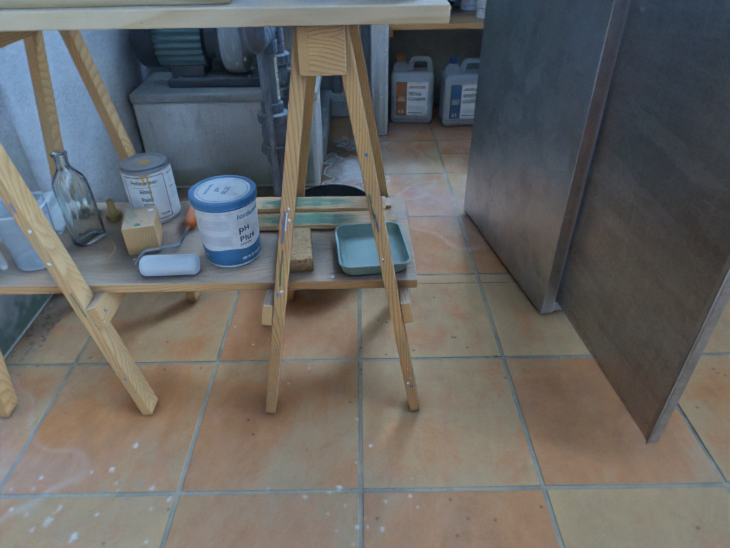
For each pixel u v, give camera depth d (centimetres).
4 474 97.4
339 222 108.0
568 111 107.5
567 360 118.9
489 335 125.9
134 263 99.1
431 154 213.1
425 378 115.1
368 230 105.3
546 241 122.9
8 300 122.9
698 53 76.4
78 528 88.8
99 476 96.7
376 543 86.0
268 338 126.2
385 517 89.6
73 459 99.8
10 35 84.7
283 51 152.5
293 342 124.9
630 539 86.0
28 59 101.8
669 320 87.2
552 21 109.1
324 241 104.4
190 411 108.7
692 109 78.4
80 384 115.1
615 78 97.4
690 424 104.4
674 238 84.5
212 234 93.1
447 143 222.1
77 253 102.1
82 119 144.8
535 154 122.9
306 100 106.9
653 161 88.3
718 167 74.2
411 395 104.4
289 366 118.6
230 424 105.8
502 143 139.4
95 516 90.5
